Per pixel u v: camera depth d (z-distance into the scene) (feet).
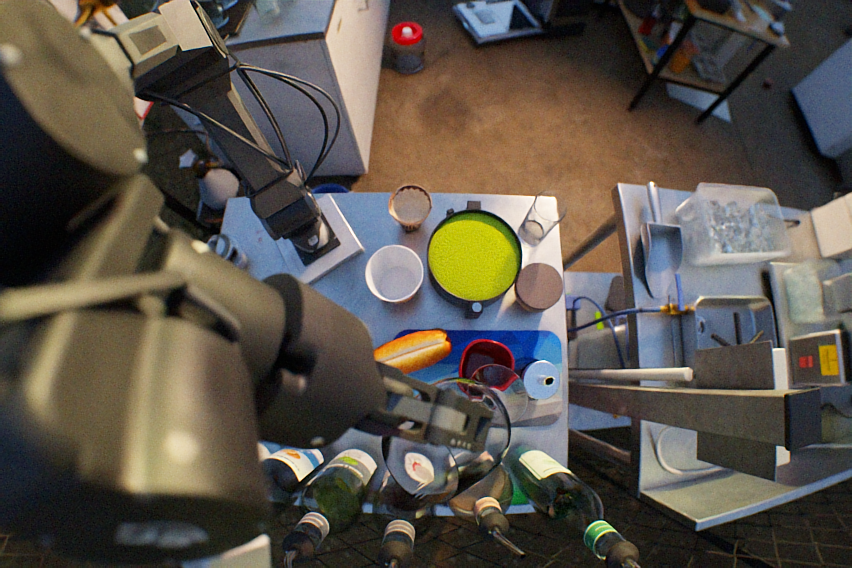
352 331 0.498
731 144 5.747
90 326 0.173
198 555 0.232
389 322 1.962
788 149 5.816
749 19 3.451
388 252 1.834
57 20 0.170
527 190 5.353
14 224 0.171
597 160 5.521
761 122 5.971
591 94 5.900
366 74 4.395
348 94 3.551
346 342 0.472
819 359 1.601
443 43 6.174
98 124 0.206
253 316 0.382
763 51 3.788
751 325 1.986
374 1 4.450
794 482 1.318
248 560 0.292
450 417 0.484
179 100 0.913
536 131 5.641
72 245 0.217
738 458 1.029
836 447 1.505
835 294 1.536
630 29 5.248
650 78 4.922
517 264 1.835
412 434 0.600
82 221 0.263
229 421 0.236
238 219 2.116
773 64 6.599
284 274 0.496
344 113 3.622
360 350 0.492
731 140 5.775
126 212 0.264
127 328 0.209
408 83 5.888
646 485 1.775
